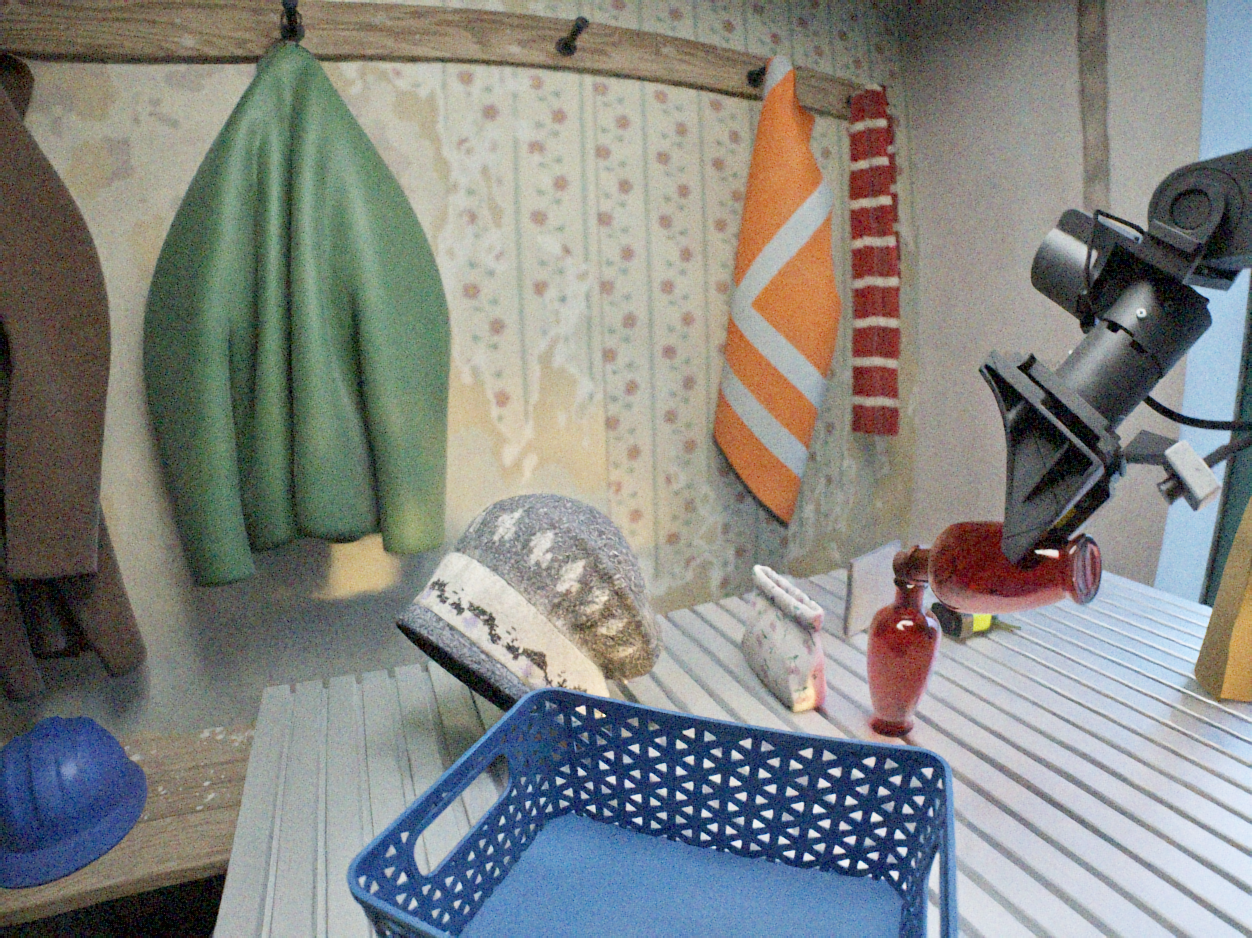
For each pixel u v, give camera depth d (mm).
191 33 756
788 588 593
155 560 899
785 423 1162
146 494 878
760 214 1132
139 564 887
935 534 1577
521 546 477
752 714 556
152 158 788
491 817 357
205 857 686
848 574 662
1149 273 319
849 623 671
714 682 614
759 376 1169
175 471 786
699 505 1340
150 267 821
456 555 494
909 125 1421
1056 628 647
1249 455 1135
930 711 530
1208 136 857
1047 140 1104
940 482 1545
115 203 777
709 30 1147
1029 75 1101
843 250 1389
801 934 311
